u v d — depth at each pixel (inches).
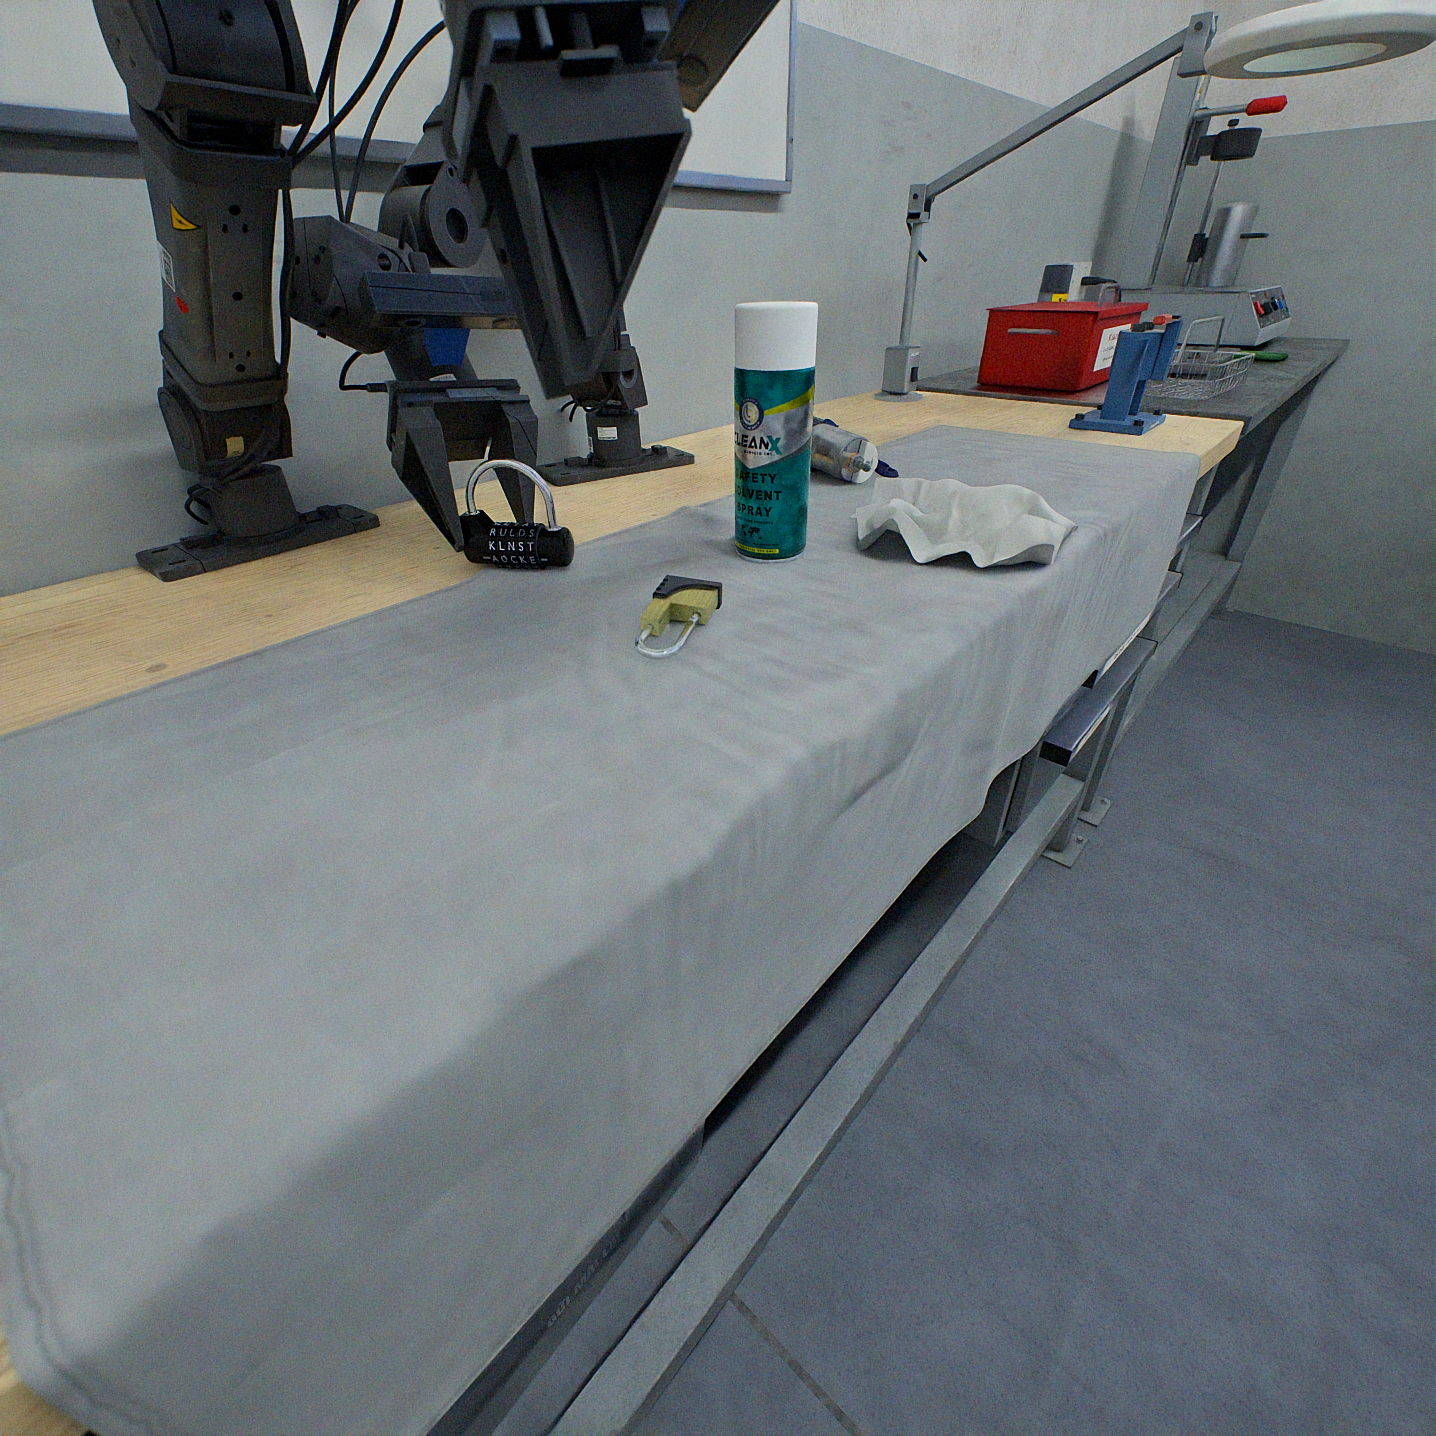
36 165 19.55
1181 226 84.86
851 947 19.52
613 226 10.61
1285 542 90.81
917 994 38.52
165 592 21.81
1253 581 94.88
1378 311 76.93
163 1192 7.32
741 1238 29.01
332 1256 8.51
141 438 23.27
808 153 40.85
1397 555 84.13
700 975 13.21
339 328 20.03
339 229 19.10
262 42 14.81
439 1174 9.49
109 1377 6.79
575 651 17.81
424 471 22.13
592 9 8.91
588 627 18.98
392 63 24.18
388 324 19.15
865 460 29.85
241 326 19.54
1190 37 32.99
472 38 8.86
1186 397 47.57
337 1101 8.14
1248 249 81.78
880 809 17.41
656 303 36.65
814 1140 32.20
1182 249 85.67
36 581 22.60
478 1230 10.65
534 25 8.92
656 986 12.09
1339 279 77.90
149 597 21.49
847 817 15.90
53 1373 6.40
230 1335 7.74
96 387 22.03
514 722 15.06
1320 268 78.53
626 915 10.77
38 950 10.16
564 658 17.50
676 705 15.51
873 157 45.14
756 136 36.82
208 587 22.10
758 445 20.76
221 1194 7.36
